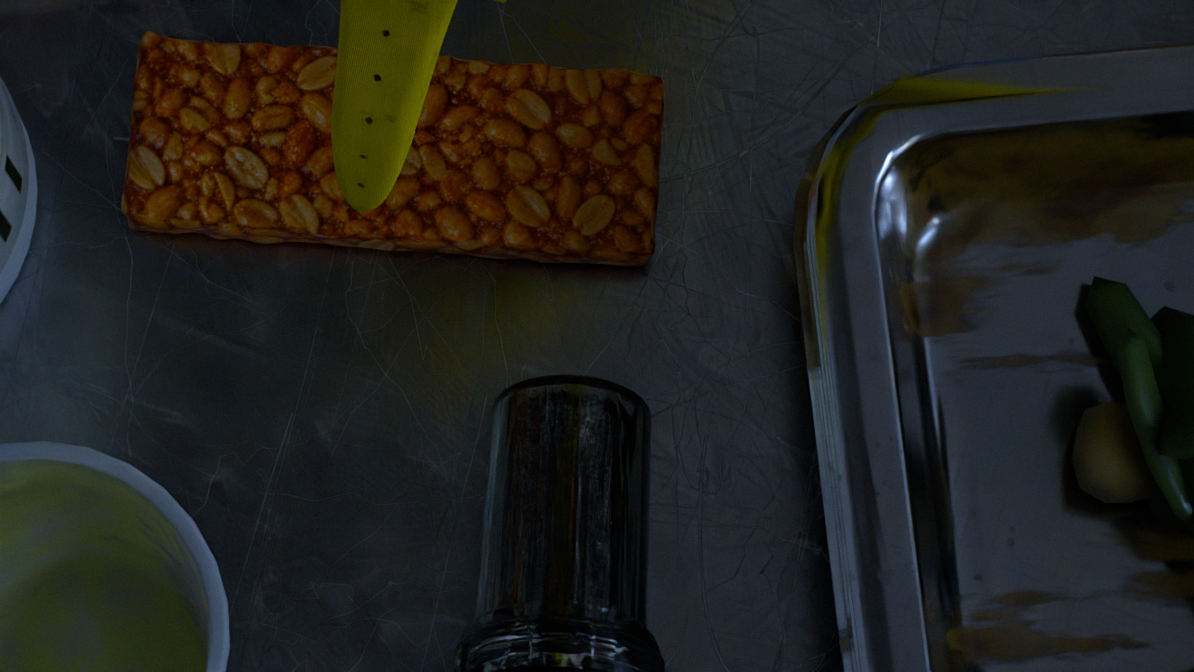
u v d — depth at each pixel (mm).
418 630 664
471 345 678
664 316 680
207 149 671
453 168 671
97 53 690
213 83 674
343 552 667
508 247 670
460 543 668
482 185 670
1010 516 651
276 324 678
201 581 571
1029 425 655
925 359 656
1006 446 654
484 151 672
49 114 687
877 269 632
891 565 618
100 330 677
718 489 672
